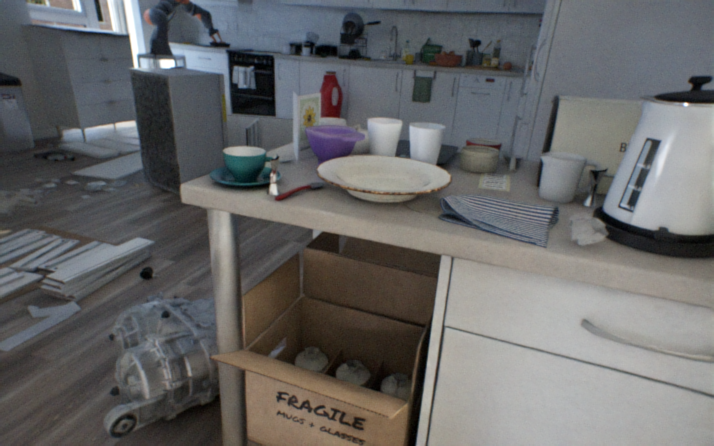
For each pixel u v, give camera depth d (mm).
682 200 710
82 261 2362
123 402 1495
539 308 777
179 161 3439
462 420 912
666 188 714
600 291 733
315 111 1168
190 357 1502
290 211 857
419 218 825
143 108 3498
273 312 1172
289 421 1098
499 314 806
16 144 4416
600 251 733
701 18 1583
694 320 702
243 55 5585
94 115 4858
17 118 4379
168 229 3001
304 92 5461
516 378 838
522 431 873
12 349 1878
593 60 1705
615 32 1657
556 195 939
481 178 1081
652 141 721
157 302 1762
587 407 810
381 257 1526
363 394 917
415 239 788
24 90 4685
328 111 5060
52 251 2599
